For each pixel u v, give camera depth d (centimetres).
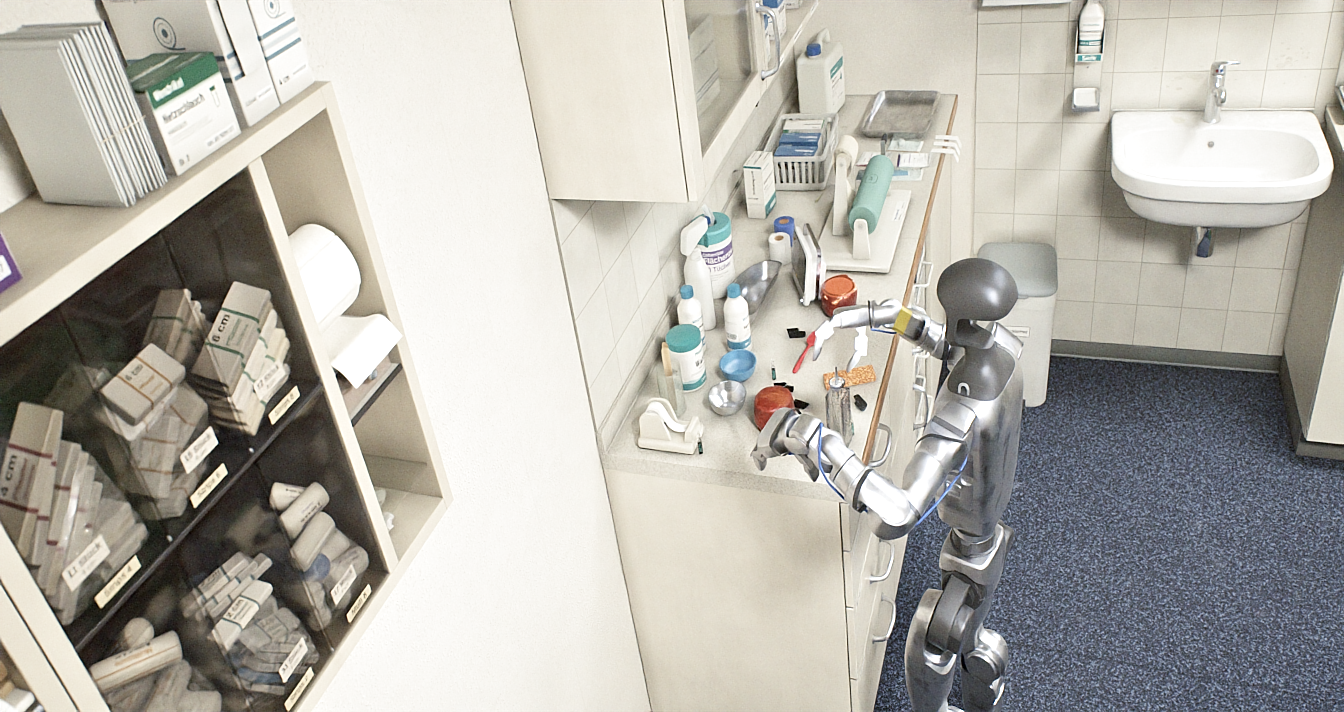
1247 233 328.9
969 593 199.8
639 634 246.0
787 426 174.7
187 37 97.0
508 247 178.6
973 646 228.9
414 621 158.1
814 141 305.4
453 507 166.8
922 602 200.9
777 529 212.2
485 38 167.4
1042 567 297.5
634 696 248.8
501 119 173.7
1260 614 273.0
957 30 331.0
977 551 198.6
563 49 174.3
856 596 218.9
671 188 180.3
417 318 154.1
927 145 313.5
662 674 250.6
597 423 216.8
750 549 218.0
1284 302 335.6
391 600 152.1
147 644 96.3
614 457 218.9
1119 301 355.9
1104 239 346.9
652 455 216.7
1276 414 332.3
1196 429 332.7
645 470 217.5
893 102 342.9
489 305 173.7
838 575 212.5
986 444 177.9
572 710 215.2
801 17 245.3
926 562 306.1
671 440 215.9
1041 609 285.7
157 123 89.8
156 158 90.3
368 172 141.1
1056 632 278.8
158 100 89.6
